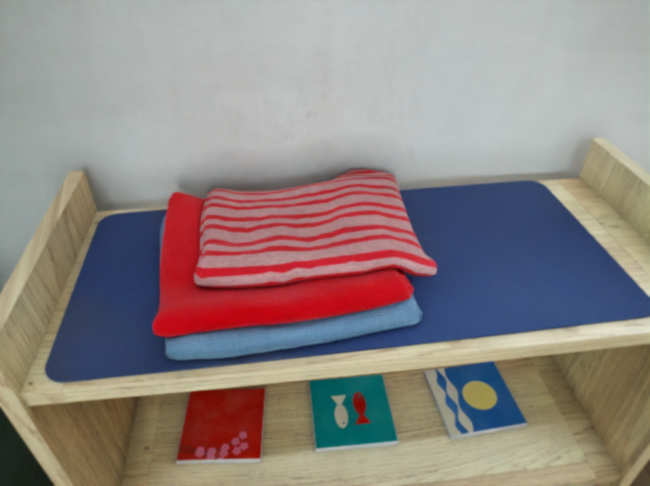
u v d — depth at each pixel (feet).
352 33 1.628
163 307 1.259
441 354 1.273
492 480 1.832
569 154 2.004
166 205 1.944
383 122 1.832
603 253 1.574
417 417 2.050
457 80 1.764
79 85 1.630
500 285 1.464
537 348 1.302
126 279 1.507
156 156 1.814
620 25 1.704
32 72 1.588
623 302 1.399
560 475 1.841
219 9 1.539
